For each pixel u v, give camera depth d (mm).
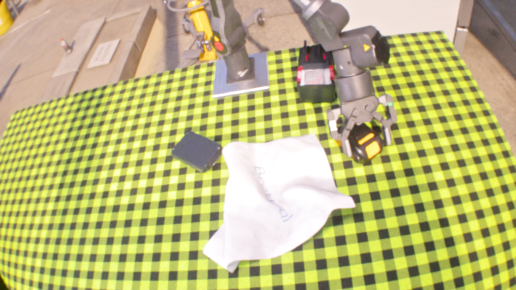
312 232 605
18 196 825
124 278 633
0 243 730
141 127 889
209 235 665
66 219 747
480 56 1993
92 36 2724
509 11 2259
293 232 623
